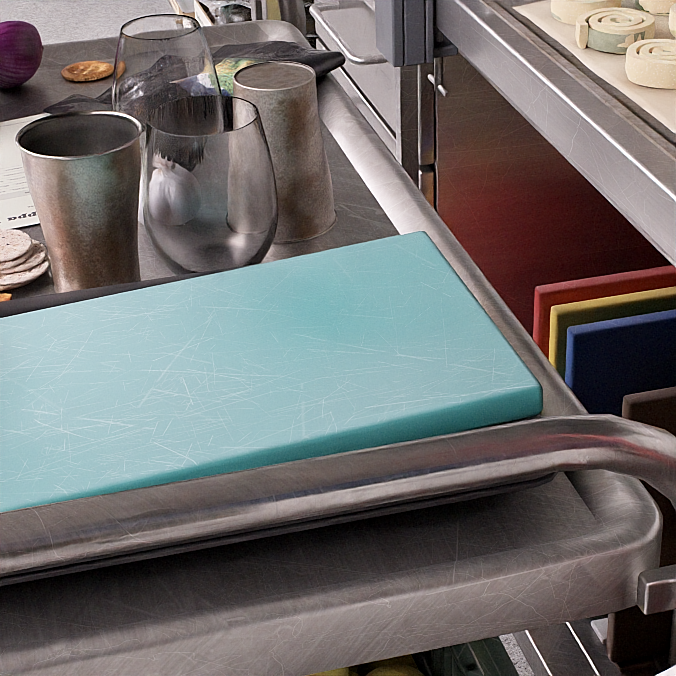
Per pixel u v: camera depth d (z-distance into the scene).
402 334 0.850
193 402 0.810
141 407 0.810
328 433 0.774
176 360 0.849
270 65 1.065
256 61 1.289
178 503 0.627
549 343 1.639
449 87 1.703
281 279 0.920
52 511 0.621
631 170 1.138
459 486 0.656
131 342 0.871
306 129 1.041
